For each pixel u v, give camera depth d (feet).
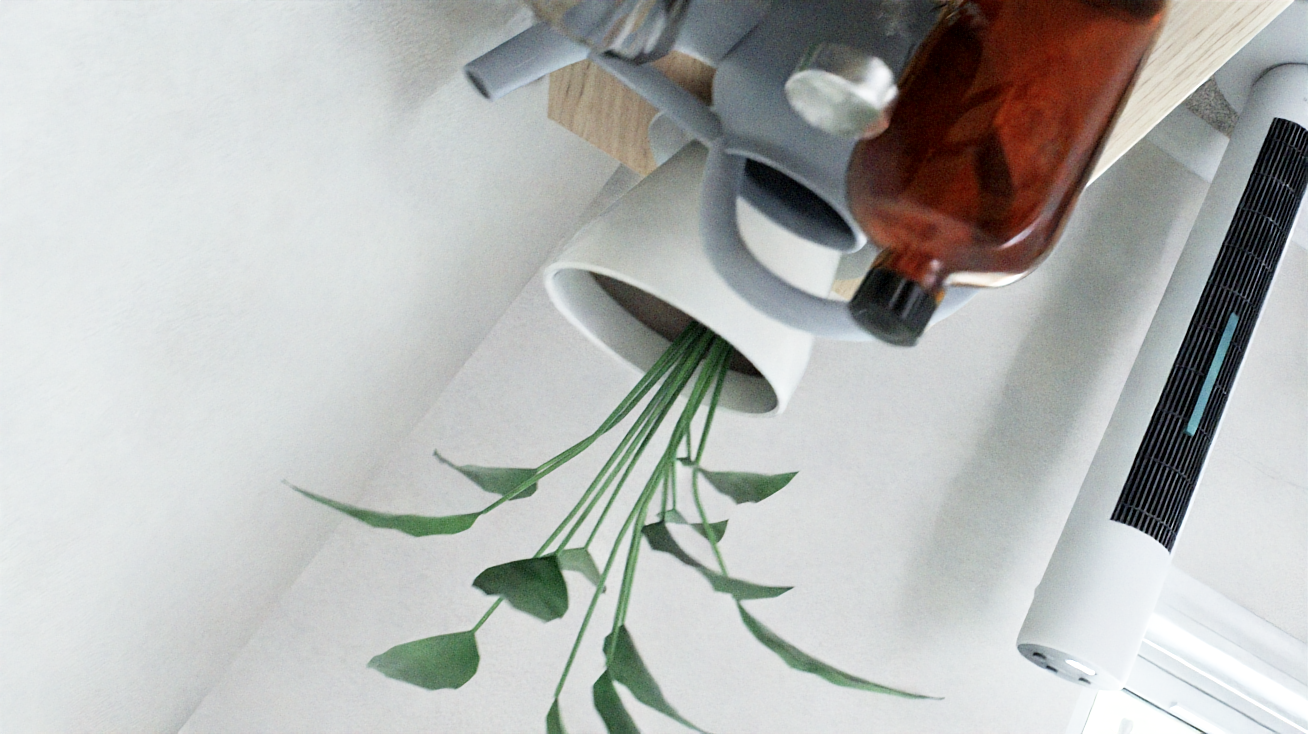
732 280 1.747
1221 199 4.674
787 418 4.448
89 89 1.307
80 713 2.495
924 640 4.413
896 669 4.331
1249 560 5.180
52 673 2.218
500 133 2.823
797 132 1.767
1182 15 1.714
